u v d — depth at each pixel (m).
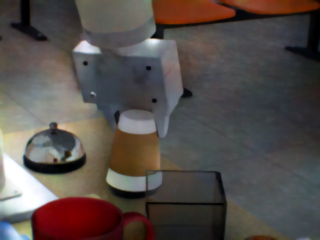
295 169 2.601
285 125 3.034
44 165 0.891
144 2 0.715
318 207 2.313
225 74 3.729
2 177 0.807
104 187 0.865
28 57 3.940
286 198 2.372
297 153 2.745
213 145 2.799
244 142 2.838
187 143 2.811
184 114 3.128
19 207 0.781
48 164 0.892
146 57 0.737
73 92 3.373
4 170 0.821
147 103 0.776
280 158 2.695
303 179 2.519
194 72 3.746
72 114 3.087
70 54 4.019
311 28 4.042
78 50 0.771
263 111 3.196
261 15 3.758
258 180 2.503
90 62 0.771
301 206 2.318
